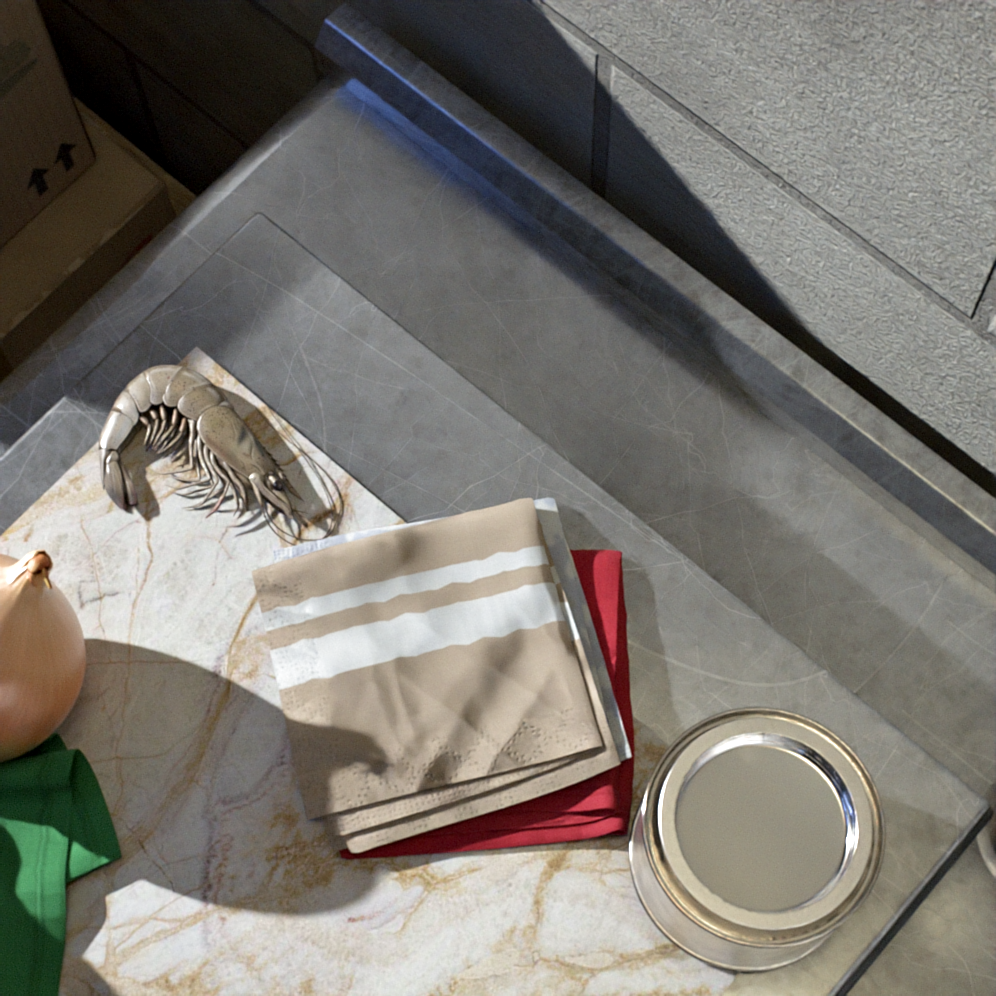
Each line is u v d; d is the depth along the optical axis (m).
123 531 0.845
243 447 0.843
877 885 0.790
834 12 0.762
